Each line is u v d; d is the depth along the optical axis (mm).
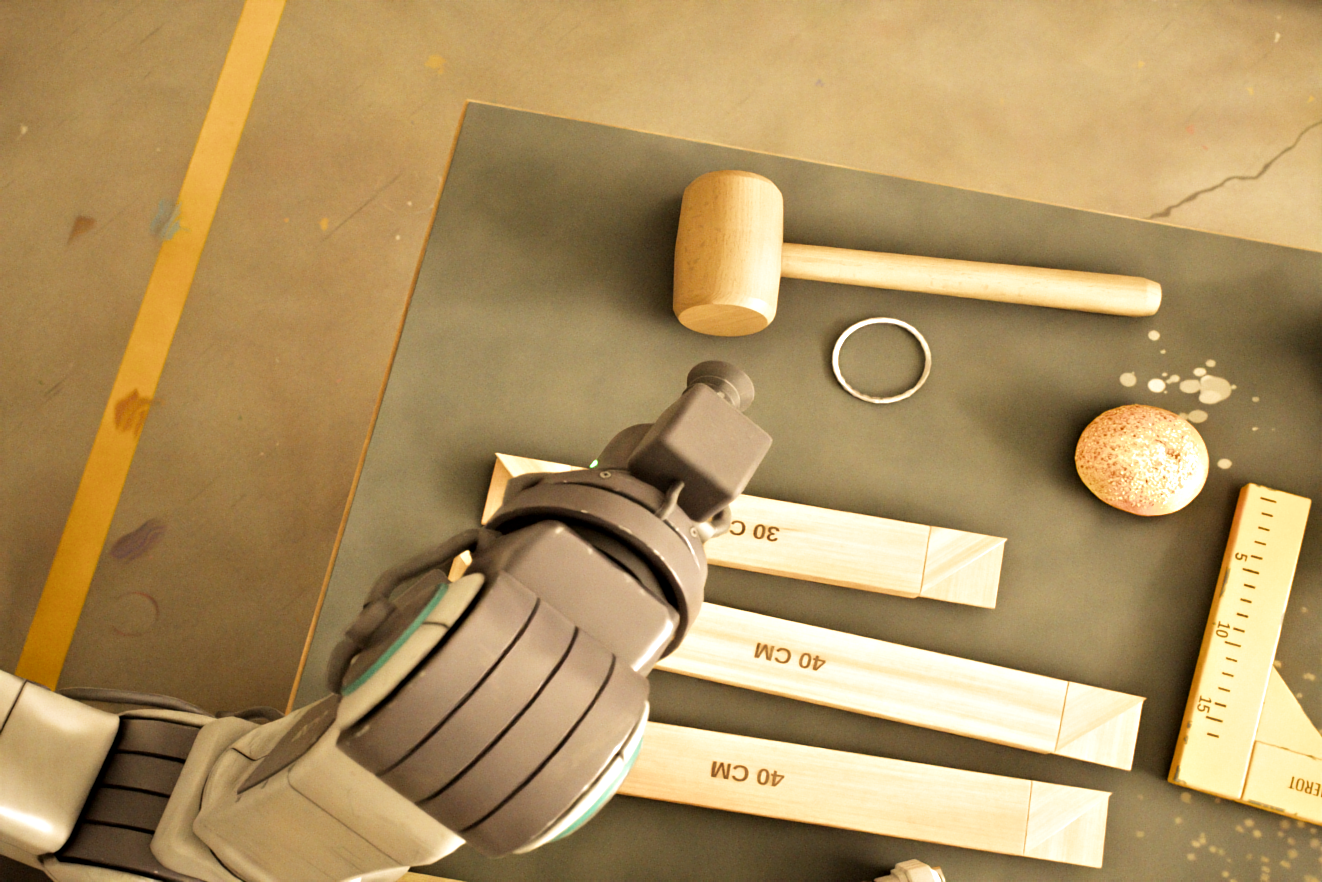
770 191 973
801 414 987
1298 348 1009
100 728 670
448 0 2078
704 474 489
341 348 1938
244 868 586
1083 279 987
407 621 425
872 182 1033
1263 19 2103
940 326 1006
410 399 983
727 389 569
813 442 982
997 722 918
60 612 1837
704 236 955
